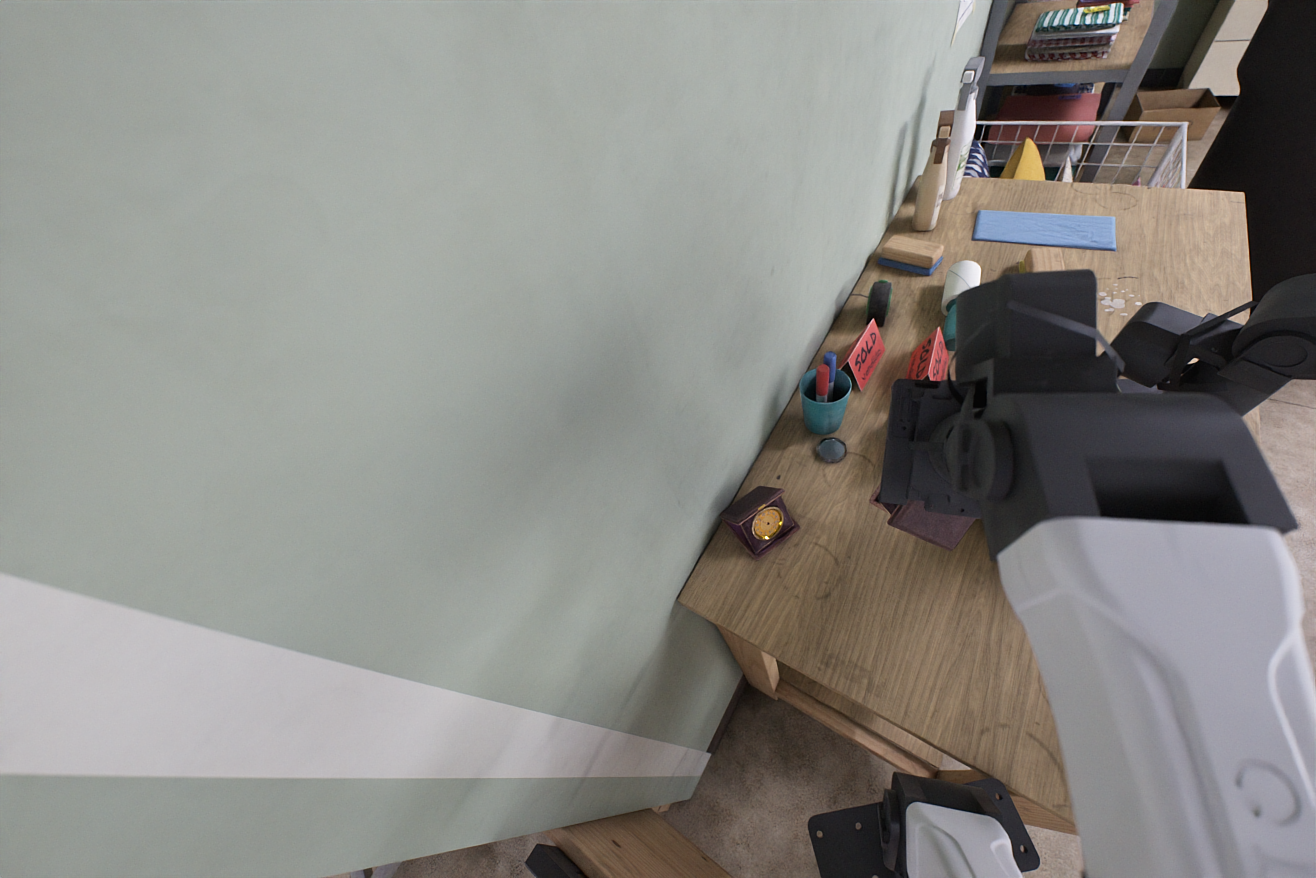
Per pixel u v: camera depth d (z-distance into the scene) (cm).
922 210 95.9
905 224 102.4
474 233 22.9
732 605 61.5
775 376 69.9
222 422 16.9
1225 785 11.1
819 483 69.2
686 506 56.8
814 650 56.1
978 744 47.4
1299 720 11.5
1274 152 126.9
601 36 25.4
